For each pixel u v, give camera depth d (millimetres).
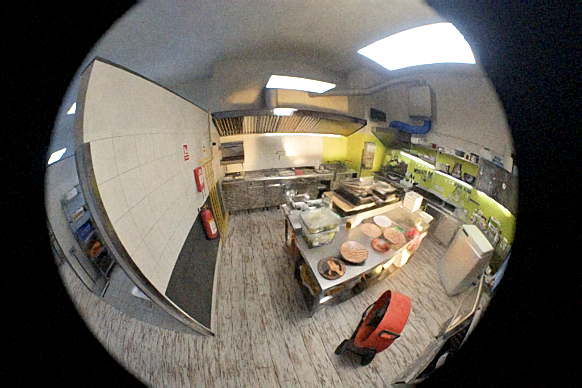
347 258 1052
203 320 857
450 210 1455
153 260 571
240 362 635
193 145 1515
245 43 1833
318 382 395
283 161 3864
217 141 2936
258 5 766
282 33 1577
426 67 1140
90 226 758
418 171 2554
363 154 3510
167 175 917
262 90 3005
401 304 602
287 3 747
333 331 976
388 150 3590
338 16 897
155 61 1313
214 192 2297
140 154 565
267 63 2714
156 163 756
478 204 825
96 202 222
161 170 826
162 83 2438
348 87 3349
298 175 3405
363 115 3141
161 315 879
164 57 1358
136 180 535
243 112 2385
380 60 826
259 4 745
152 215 671
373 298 1258
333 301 1224
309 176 3488
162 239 735
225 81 2681
